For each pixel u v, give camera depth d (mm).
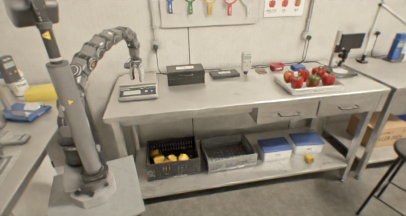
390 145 2057
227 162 1789
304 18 1820
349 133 2214
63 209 858
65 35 1578
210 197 1848
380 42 2053
